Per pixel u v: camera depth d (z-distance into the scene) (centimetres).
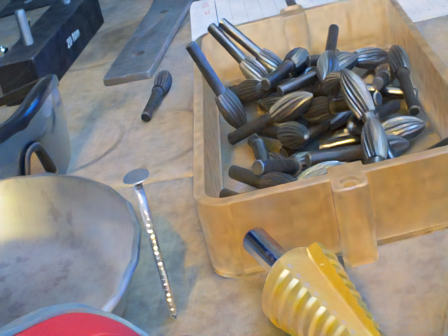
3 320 31.2
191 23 59.8
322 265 27.9
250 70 45.5
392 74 41.8
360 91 35.4
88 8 62.7
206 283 32.2
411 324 27.3
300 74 44.7
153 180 41.0
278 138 38.3
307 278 27.2
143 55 55.0
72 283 32.4
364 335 25.6
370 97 35.5
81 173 43.2
